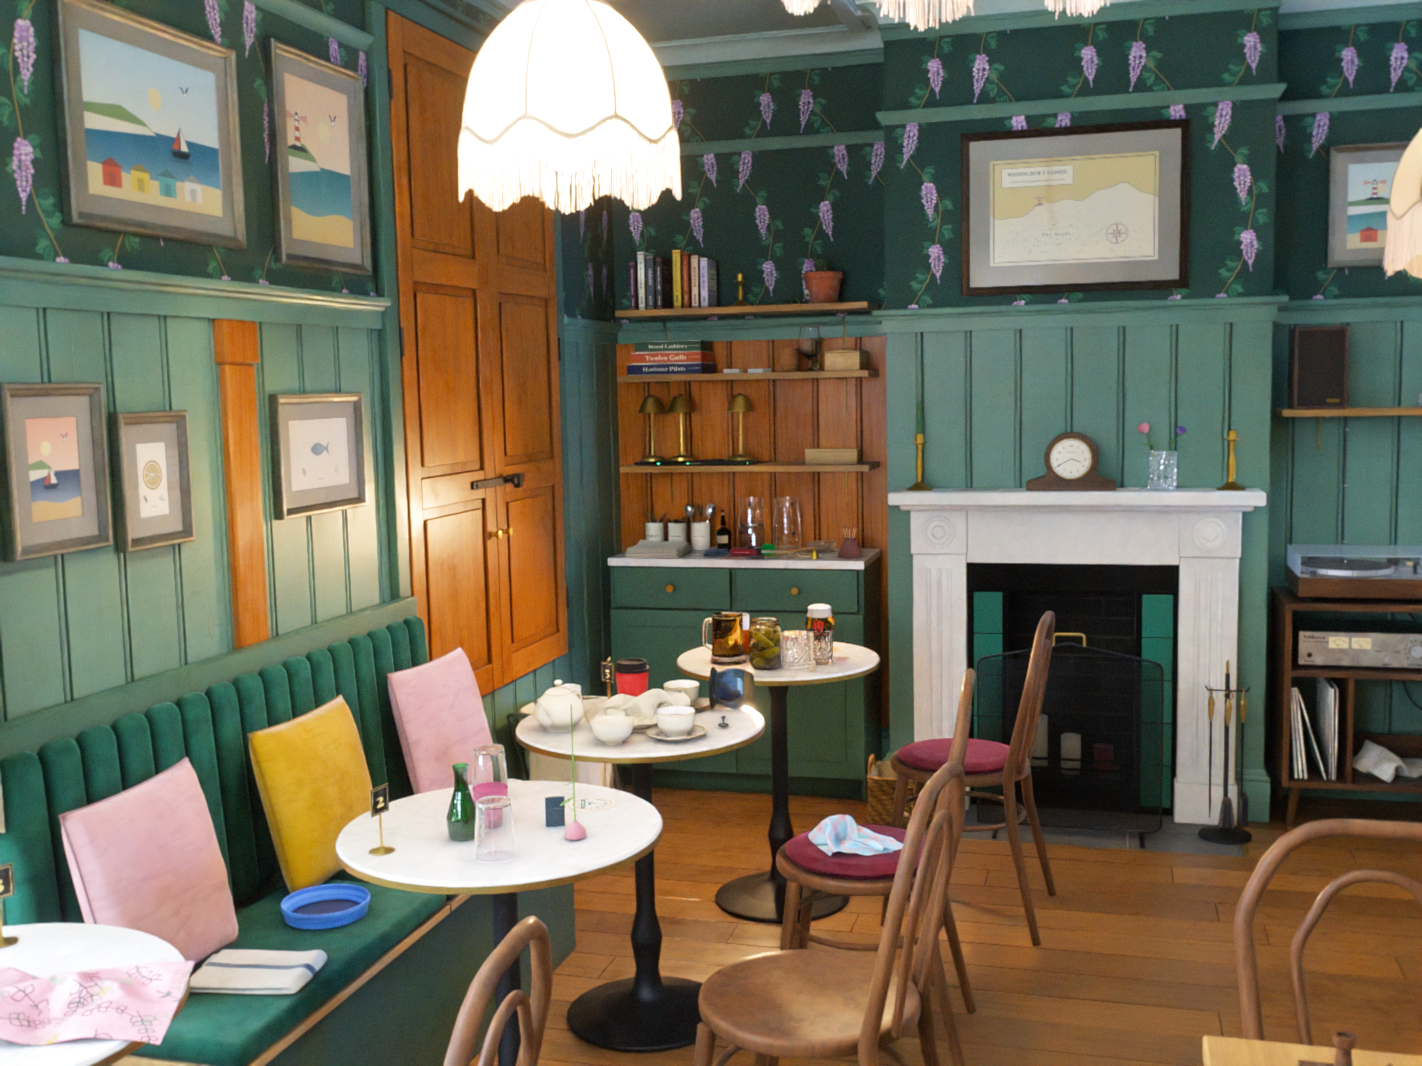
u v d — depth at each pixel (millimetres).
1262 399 4746
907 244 5005
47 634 2637
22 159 2567
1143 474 4875
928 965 2530
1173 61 4708
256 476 3246
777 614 5203
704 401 5629
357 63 3714
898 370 5062
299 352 3458
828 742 5199
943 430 5042
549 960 1860
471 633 4341
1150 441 4857
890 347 5061
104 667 2789
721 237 5539
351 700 3506
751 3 4909
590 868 2389
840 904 4151
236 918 2937
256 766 3012
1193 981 3607
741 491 5629
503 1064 2648
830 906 4129
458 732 3738
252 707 3107
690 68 5486
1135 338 4834
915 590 5054
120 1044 1775
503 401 4575
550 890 3722
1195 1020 3391
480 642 4404
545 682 5000
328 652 3434
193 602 3060
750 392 5576
